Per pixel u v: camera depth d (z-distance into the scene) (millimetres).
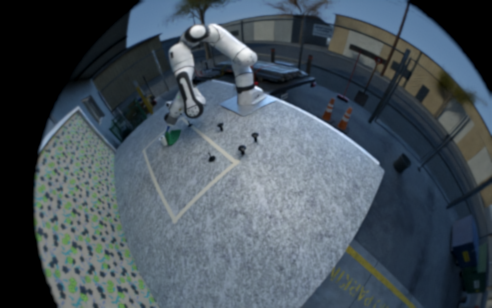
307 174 586
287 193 550
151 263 411
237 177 570
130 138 719
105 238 280
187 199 526
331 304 1120
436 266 1152
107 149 545
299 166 600
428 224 1455
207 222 496
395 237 1386
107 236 300
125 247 393
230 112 749
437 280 1040
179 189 542
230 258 452
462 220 1057
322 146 654
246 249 467
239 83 619
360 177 597
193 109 473
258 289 417
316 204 537
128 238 434
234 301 395
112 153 625
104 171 446
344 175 595
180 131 683
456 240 1082
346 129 2032
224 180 563
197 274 421
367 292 1147
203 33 211
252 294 409
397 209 1536
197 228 485
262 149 629
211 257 449
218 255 454
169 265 420
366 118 2322
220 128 654
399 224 1453
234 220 503
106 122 1199
